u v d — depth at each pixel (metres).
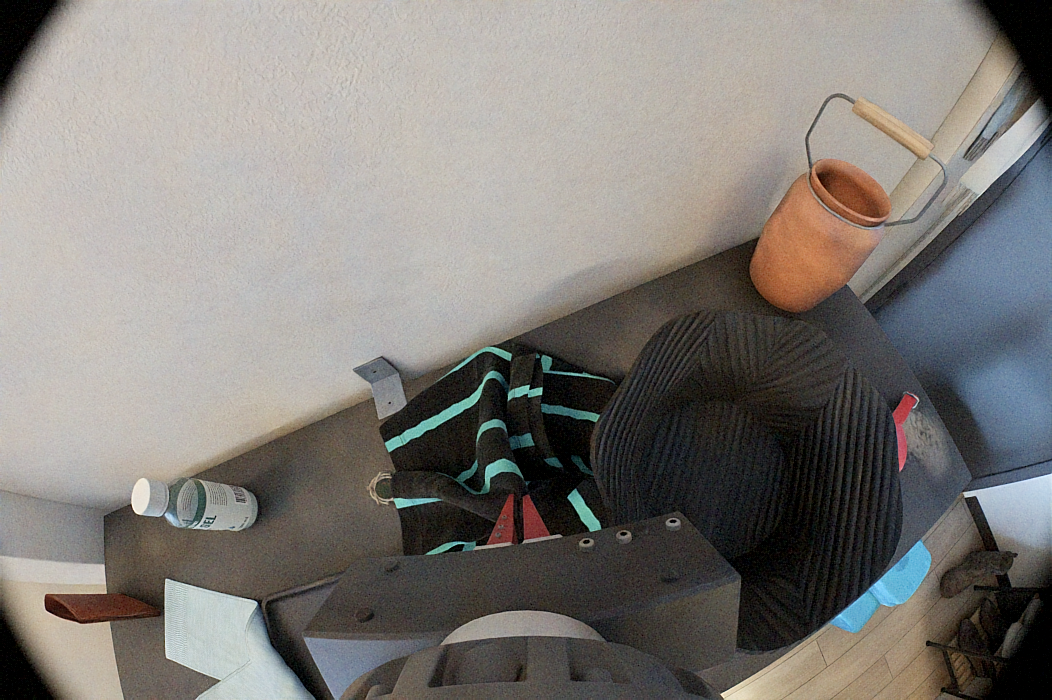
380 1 0.097
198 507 0.215
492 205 0.209
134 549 0.272
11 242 0.080
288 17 0.088
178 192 0.119
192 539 0.274
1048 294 0.457
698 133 0.211
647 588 0.090
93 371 0.161
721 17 0.138
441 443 0.289
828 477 0.195
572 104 0.167
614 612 0.084
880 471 0.162
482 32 0.121
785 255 0.254
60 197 0.085
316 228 0.172
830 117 0.230
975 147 0.342
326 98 0.121
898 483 0.150
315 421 0.346
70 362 0.145
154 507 0.183
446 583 0.108
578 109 0.171
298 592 0.235
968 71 0.203
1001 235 0.563
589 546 0.115
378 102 0.132
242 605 0.242
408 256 0.217
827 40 0.159
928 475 0.213
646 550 0.109
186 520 0.226
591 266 0.305
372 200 0.173
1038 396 0.535
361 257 0.202
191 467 0.319
